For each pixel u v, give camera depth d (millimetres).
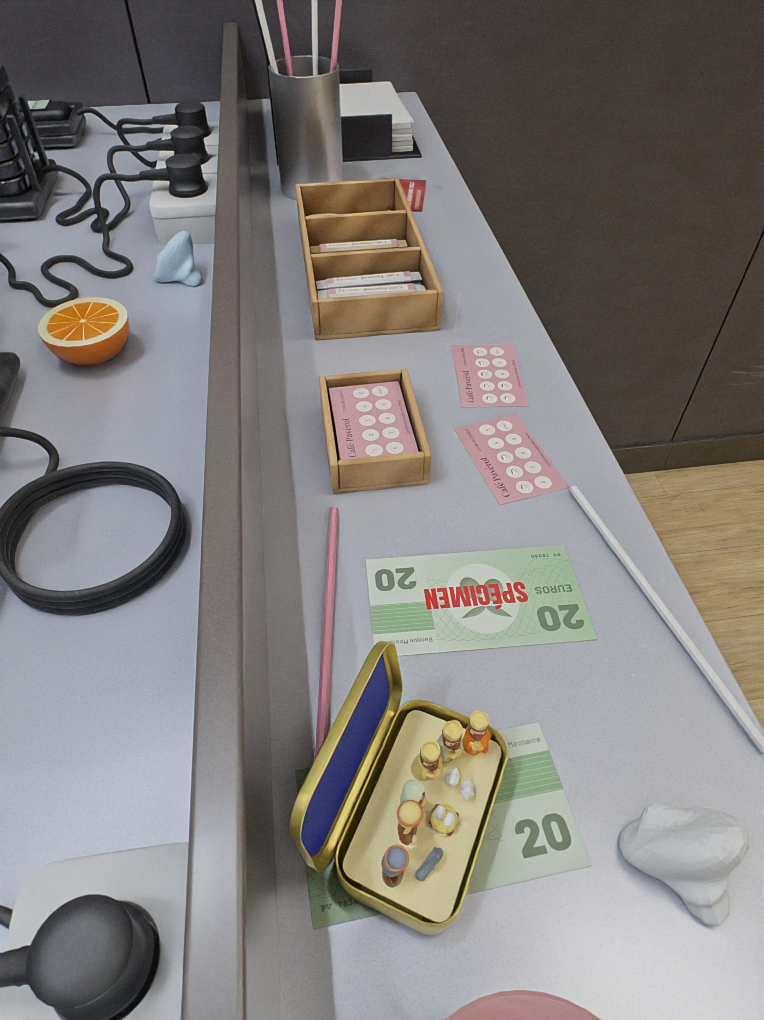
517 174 1185
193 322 623
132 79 996
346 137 851
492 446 510
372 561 437
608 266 1349
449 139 1125
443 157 884
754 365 1607
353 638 399
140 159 836
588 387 1582
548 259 1318
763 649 1462
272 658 390
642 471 1820
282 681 381
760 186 1269
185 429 524
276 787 341
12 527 440
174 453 506
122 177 698
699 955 294
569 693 376
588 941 297
